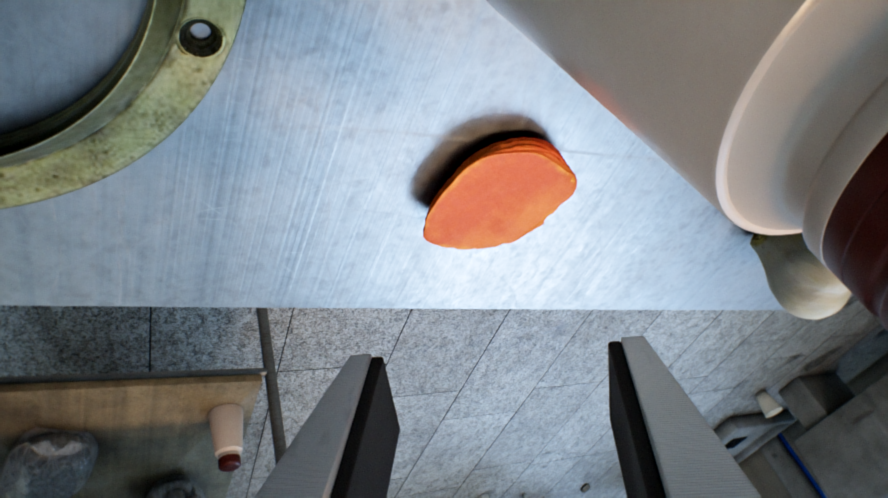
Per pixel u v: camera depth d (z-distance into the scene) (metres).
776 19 0.053
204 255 0.159
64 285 0.152
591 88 0.087
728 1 0.057
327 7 0.122
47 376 0.935
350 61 0.132
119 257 0.151
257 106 0.133
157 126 0.125
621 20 0.070
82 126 0.117
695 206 0.213
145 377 0.998
